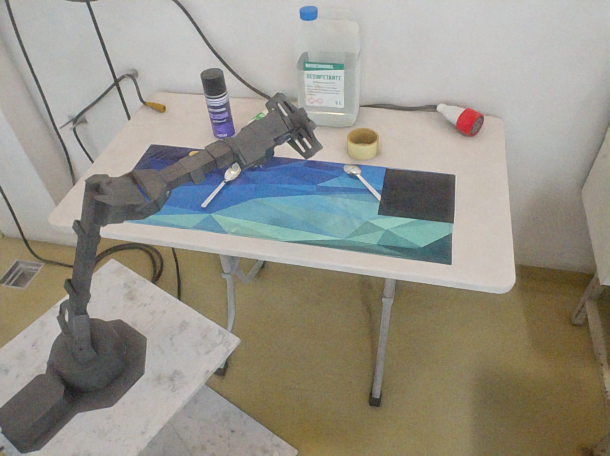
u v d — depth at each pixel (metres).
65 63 1.725
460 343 1.794
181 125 1.521
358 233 1.152
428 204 1.203
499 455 1.516
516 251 1.864
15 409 0.916
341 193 1.254
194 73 1.631
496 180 1.254
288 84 1.578
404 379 1.709
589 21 1.247
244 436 1.592
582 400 1.620
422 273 1.059
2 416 0.908
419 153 1.351
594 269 1.837
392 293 1.593
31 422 0.897
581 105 1.405
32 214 2.156
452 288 1.968
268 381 1.735
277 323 1.902
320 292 1.994
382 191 1.244
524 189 1.655
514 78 1.395
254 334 1.873
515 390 1.657
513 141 1.537
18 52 1.739
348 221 1.182
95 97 1.804
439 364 1.741
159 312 1.118
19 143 1.844
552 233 1.762
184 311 1.116
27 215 2.171
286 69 1.541
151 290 1.164
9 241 2.312
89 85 1.770
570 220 1.702
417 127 1.437
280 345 1.833
